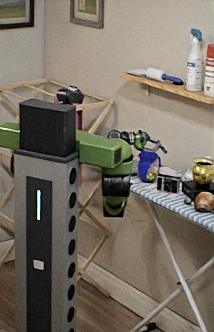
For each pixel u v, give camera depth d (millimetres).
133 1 4223
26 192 3249
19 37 4849
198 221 3448
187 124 4027
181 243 4194
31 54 4931
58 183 3170
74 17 4657
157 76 3966
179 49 3994
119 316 4534
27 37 4884
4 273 4995
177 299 4285
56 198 3191
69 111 3129
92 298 4727
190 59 3775
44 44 4964
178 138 4096
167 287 4339
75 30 4680
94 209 4785
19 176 3250
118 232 4625
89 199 4489
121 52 4367
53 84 4946
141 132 3899
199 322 3776
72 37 4714
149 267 4440
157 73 3968
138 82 4287
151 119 4245
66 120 3118
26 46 4895
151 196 3687
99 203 4735
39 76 5005
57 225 3218
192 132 4006
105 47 4474
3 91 4622
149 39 4165
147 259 4444
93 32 4543
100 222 4564
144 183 3841
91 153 3184
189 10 3896
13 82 4896
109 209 3613
